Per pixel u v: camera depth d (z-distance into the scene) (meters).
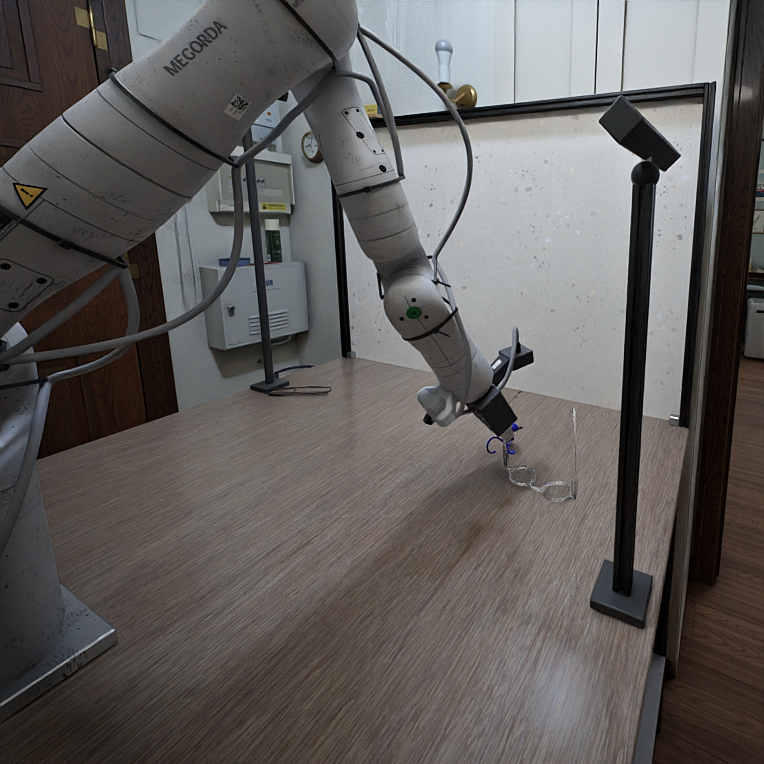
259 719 0.336
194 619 0.419
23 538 0.347
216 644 0.395
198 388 1.714
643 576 0.469
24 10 1.209
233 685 0.360
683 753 0.917
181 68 0.310
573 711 0.347
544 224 0.928
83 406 1.397
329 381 1.043
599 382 0.927
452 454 0.727
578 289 0.916
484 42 1.432
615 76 0.904
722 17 0.805
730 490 1.841
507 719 0.341
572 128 0.871
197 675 0.368
